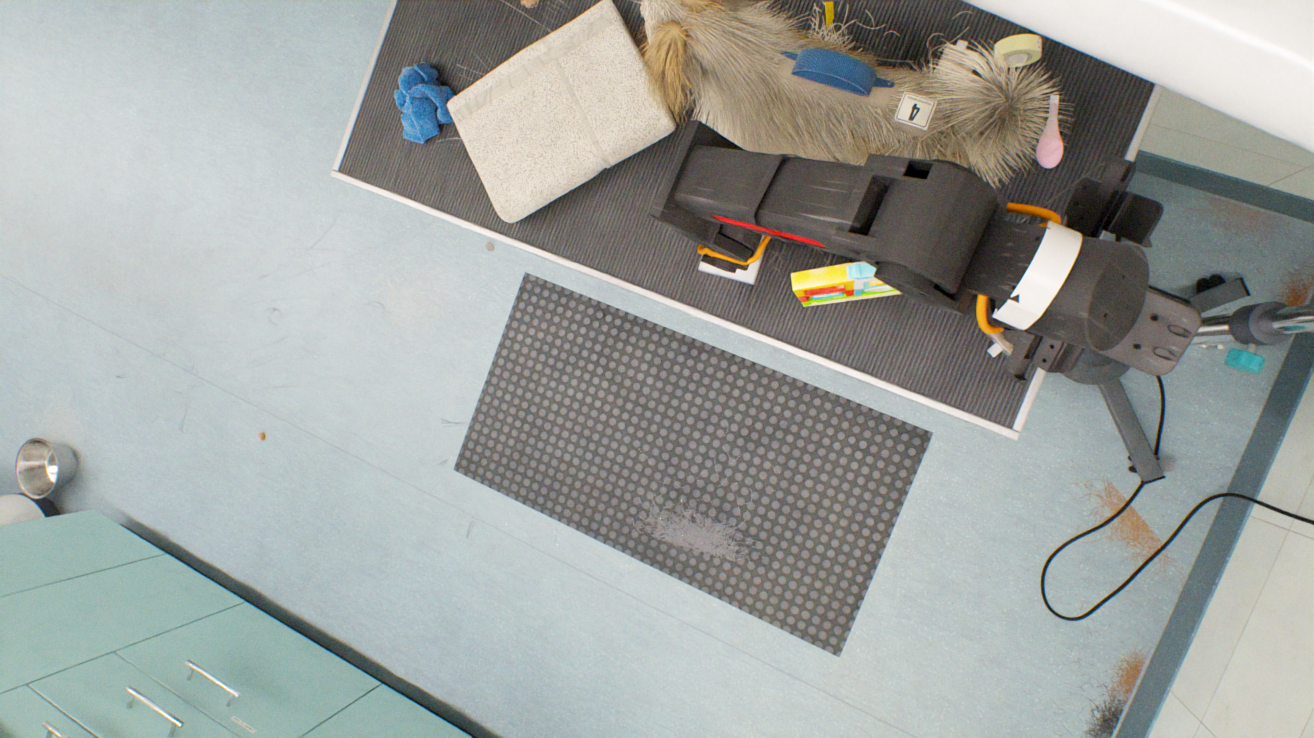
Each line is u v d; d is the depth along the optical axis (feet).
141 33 7.765
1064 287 1.285
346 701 6.018
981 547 5.502
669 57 2.386
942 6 3.175
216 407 7.378
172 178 7.601
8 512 7.356
